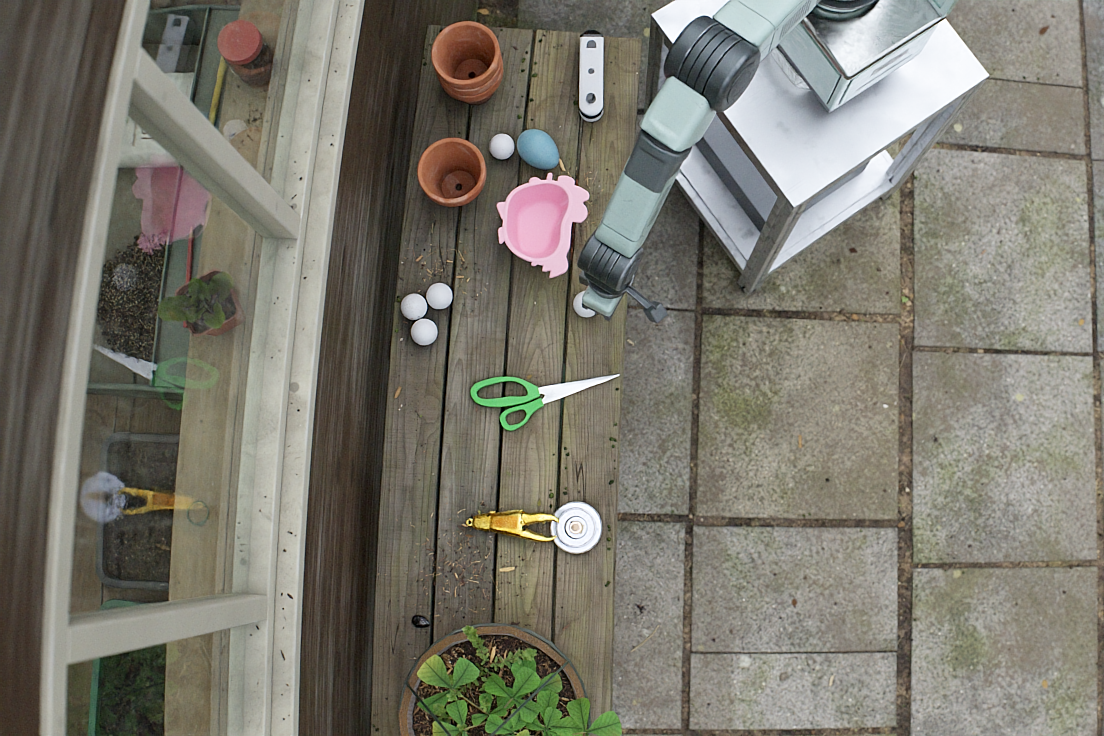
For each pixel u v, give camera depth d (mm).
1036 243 2929
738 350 2717
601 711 1757
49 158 743
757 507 2646
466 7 2681
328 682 1611
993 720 2643
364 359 1841
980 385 2817
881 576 2667
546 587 1784
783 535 2643
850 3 1808
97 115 827
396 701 1695
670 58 1472
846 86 1872
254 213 1288
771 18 1524
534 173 1925
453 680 1553
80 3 769
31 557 736
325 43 1472
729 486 2644
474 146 1813
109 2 831
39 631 739
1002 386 2828
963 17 3028
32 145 720
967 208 2910
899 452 2746
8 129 689
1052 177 2979
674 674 2524
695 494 2629
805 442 2702
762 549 2626
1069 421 2844
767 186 2555
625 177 1541
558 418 1847
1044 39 3063
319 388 1573
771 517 2649
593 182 1943
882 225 2856
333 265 1622
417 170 1787
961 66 2124
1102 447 2849
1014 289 2890
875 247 2840
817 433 2712
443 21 2362
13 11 683
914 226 2874
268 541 1323
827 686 2587
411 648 1719
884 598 2657
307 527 1521
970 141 2953
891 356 2788
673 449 2637
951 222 2895
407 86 2061
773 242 2248
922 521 2716
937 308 2839
